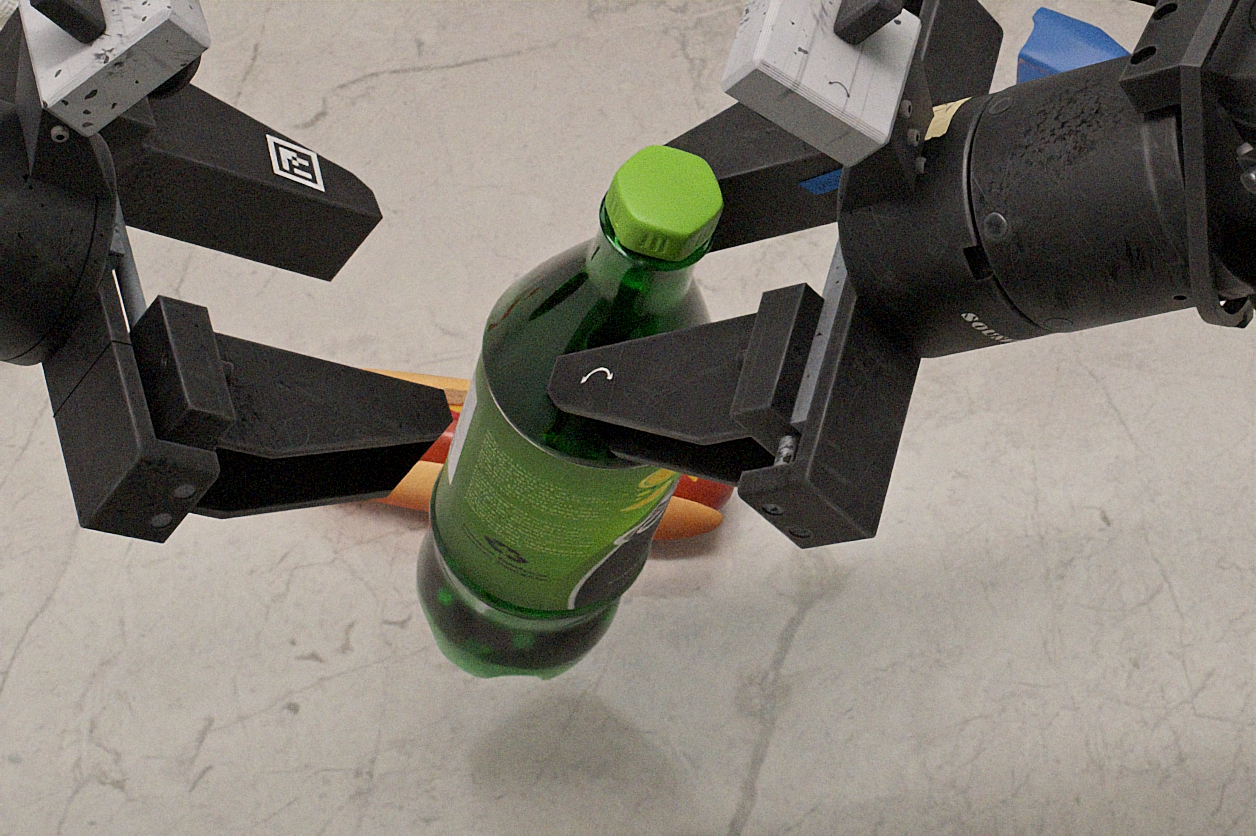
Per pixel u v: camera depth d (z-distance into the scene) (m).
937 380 0.960
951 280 0.628
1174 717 0.883
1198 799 0.865
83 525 0.589
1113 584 0.913
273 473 0.644
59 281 0.605
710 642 0.892
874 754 0.870
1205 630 0.903
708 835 0.850
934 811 0.858
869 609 0.903
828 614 0.901
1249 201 0.615
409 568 0.904
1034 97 0.625
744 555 0.913
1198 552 0.922
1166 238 0.599
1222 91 0.580
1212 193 0.602
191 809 0.845
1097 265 0.610
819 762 0.867
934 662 0.891
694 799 0.857
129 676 0.873
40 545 0.901
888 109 0.609
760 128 0.705
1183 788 0.867
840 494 0.621
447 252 0.985
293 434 0.623
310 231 0.706
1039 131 0.616
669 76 1.041
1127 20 1.068
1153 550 0.921
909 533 0.921
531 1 1.061
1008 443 0.945
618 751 0.866
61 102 0.581
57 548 0.901
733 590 0.905
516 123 1.023
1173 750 0.875
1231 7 0.585
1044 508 0.930
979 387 0.959
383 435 0.646
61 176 0.603
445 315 0.968
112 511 0.589
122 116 0.654
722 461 0.668
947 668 0.890
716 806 0.856
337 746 0.862
